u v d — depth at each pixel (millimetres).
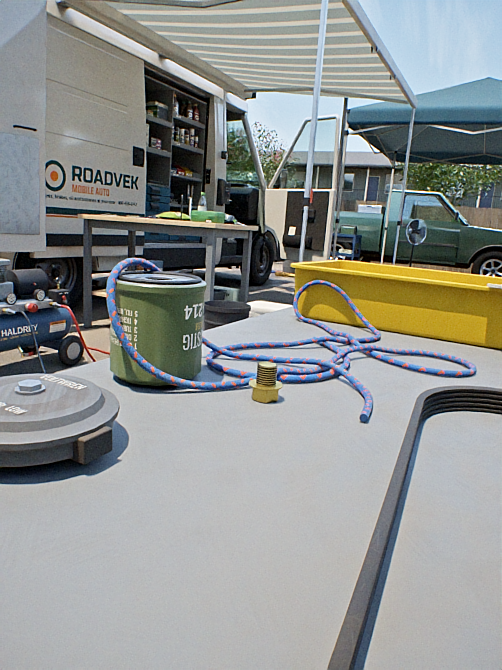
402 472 203
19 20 2961
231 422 286
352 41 3563
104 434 219
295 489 217
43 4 3058
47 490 200
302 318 610
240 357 416
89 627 133
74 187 3824
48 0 3409
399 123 5645
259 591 153
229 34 3794
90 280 3659
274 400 323
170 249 5211
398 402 342
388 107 5692
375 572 141
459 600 154
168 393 325
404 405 336
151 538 175
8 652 122
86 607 140
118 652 126
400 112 5619
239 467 233
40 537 170
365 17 3066
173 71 4753
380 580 162
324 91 4981
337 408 321
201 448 249
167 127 5000
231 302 2978
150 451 242
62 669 119
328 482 225
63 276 4044
